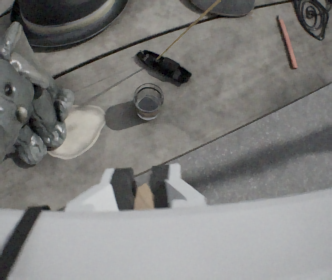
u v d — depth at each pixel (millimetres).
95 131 464
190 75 480
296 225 78
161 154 467
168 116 480
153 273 71
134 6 519
